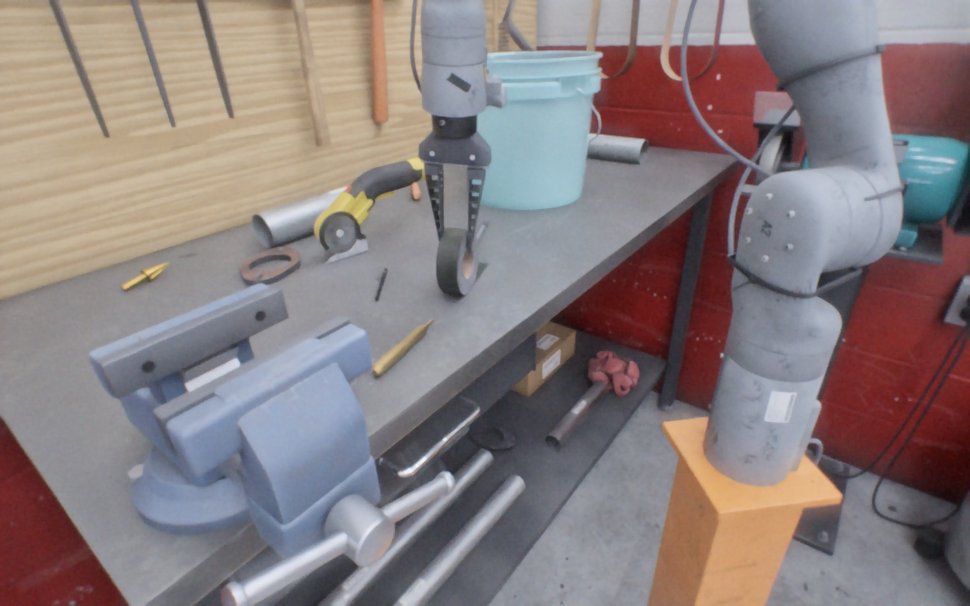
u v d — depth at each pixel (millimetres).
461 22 507
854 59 408
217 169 958
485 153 606
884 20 1133
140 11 756
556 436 1409
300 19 947
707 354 1729
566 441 1456
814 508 1425
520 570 1313
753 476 544
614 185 1190
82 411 529
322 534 330
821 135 456
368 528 308
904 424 1322
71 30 741
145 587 357
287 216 905
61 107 756
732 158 1380
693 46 1383
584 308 1971
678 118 1481
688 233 1600
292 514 306
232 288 773
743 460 540
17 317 714
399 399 529
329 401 315
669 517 692
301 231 930
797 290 432
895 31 1130
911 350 1357
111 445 483
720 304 1630
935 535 1276
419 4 1224
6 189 733
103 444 485
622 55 1506
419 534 1174
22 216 755
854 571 1282
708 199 1444
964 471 1396
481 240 913
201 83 896
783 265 434
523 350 794
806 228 409
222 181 971
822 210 401
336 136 1142
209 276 814
